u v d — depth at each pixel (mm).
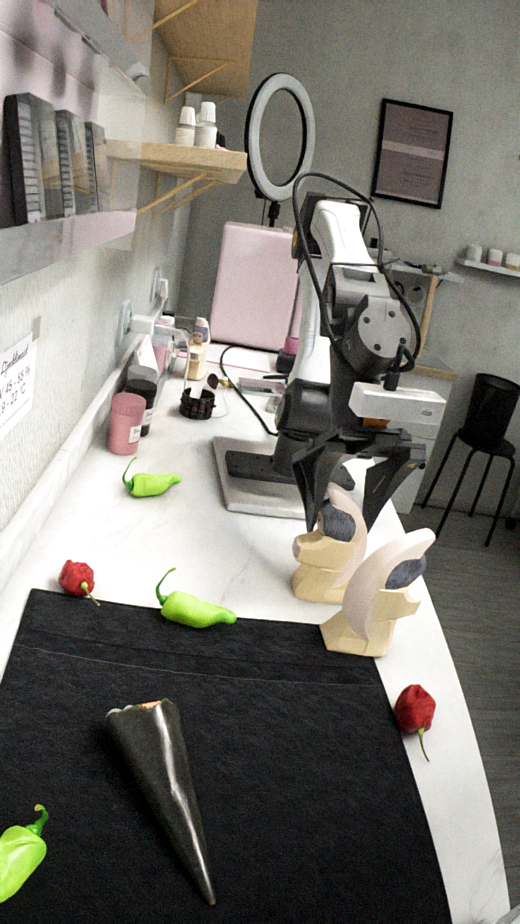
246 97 2236
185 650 478
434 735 357
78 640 489
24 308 512
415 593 453
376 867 249
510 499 2197
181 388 1164
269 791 329
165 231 1562
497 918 176
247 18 788
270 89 1677
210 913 239
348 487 753
